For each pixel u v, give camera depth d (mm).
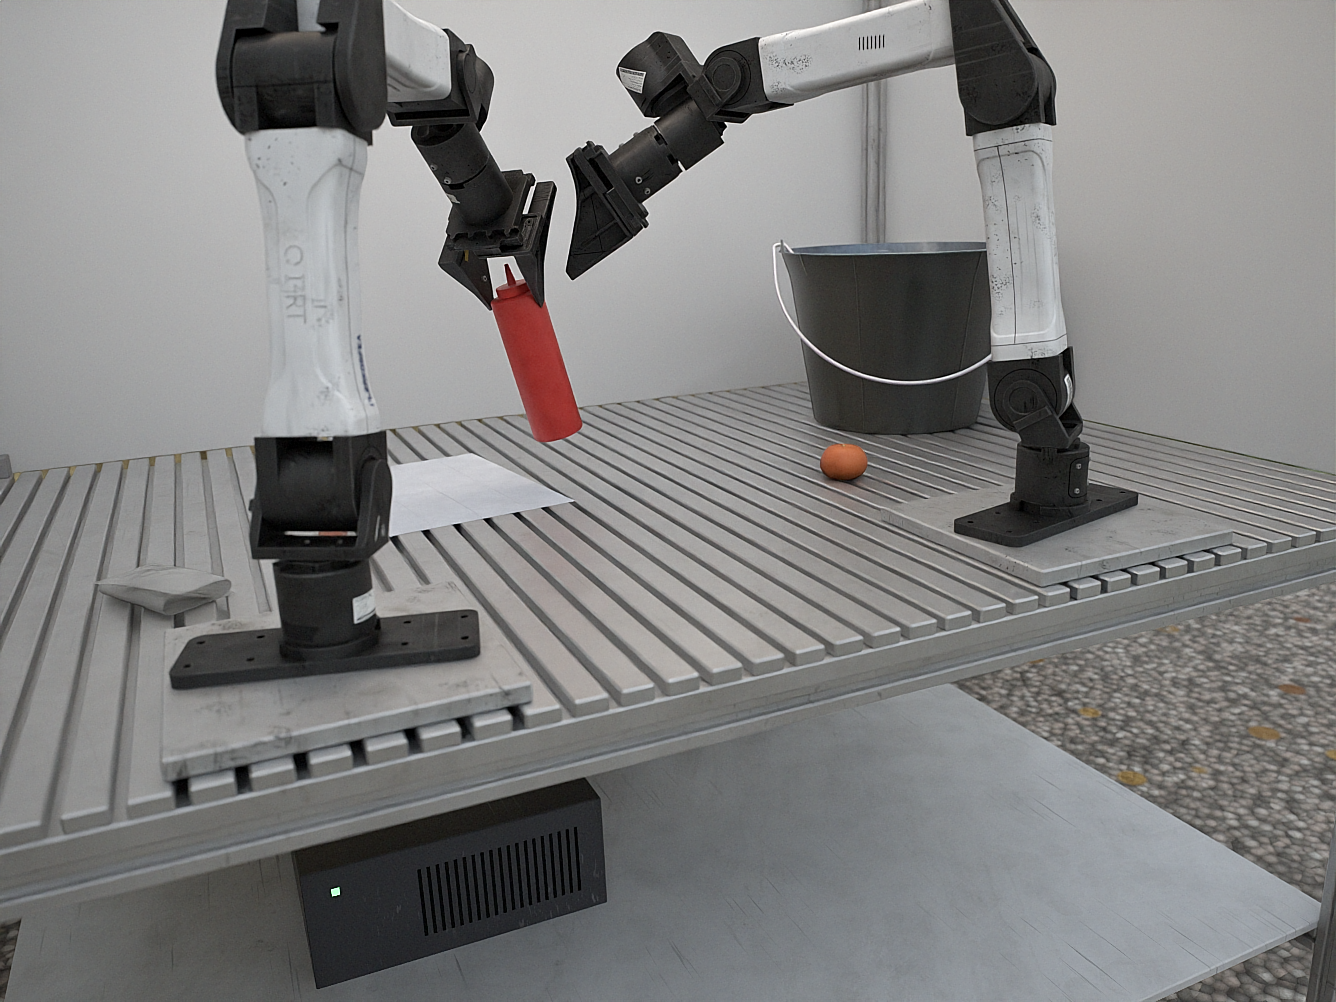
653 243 1669
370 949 1148
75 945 1216
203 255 1412
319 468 689
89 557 1012
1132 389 1370
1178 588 890
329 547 689
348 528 704
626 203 1044
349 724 632
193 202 1392
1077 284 1429
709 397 1724
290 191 669
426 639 723
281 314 681
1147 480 1139
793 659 744
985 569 893
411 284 1532
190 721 637
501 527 1061
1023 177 890
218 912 1268
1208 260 1239
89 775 607
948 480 1180
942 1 880
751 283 1755
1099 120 1355
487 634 754
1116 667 2348
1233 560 911
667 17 1596
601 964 1159
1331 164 1089
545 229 1078
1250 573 925
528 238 1034
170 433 1445
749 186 1714
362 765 633
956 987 1104
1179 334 1291
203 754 600
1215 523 985
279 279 679
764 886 1282
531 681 710
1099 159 1365
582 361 1665
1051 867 1295
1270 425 1196
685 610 827
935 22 888
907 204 1738
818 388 1455
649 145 1038
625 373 1700
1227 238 1212
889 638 772
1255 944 1145
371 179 1477
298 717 638
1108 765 1949
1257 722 2080
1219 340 1241
